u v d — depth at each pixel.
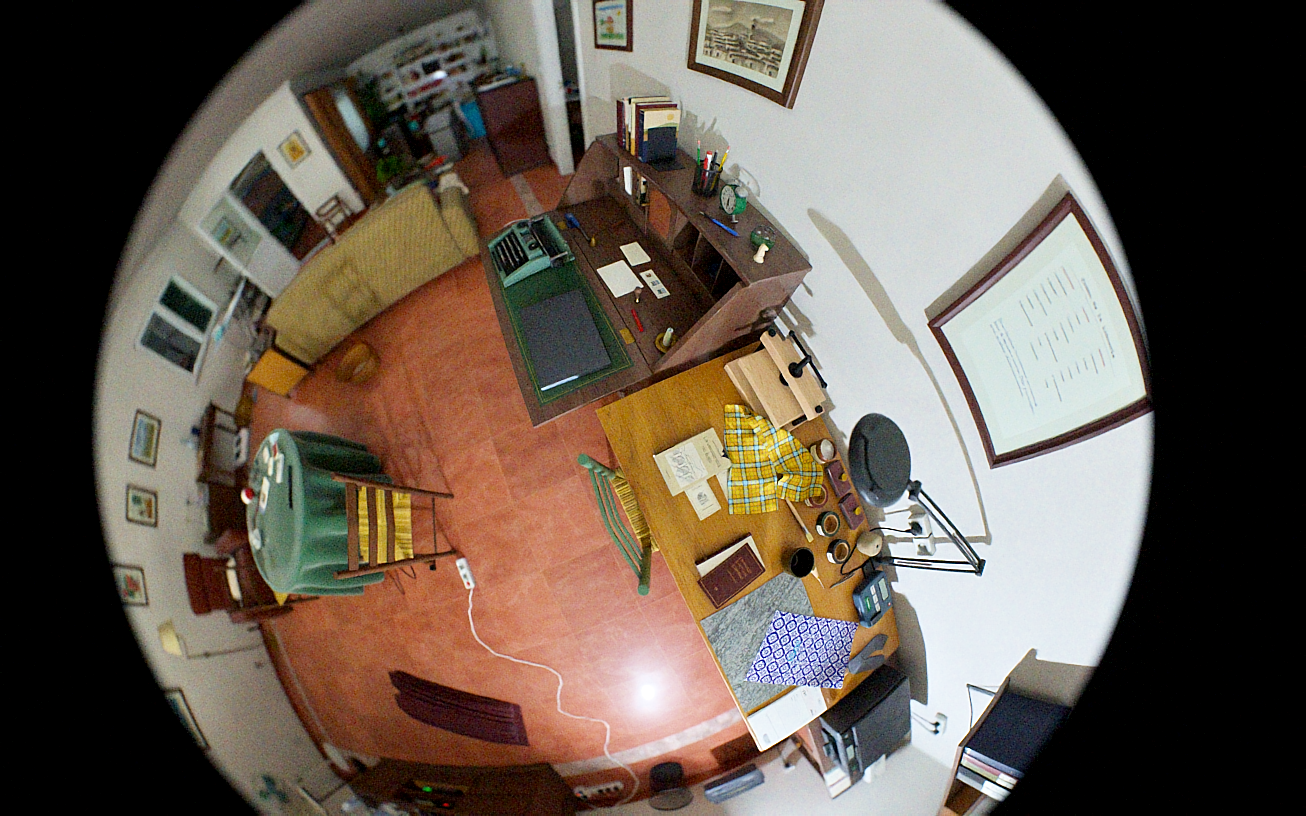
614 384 0.905
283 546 0.761
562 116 1.727
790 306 0.831
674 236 0.888
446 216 1.480
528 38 0.999
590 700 1.230
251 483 0.836
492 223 2.188
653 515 0.800
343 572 0.616
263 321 2.193
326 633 1.218
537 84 1.520
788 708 0.597
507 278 0.992
